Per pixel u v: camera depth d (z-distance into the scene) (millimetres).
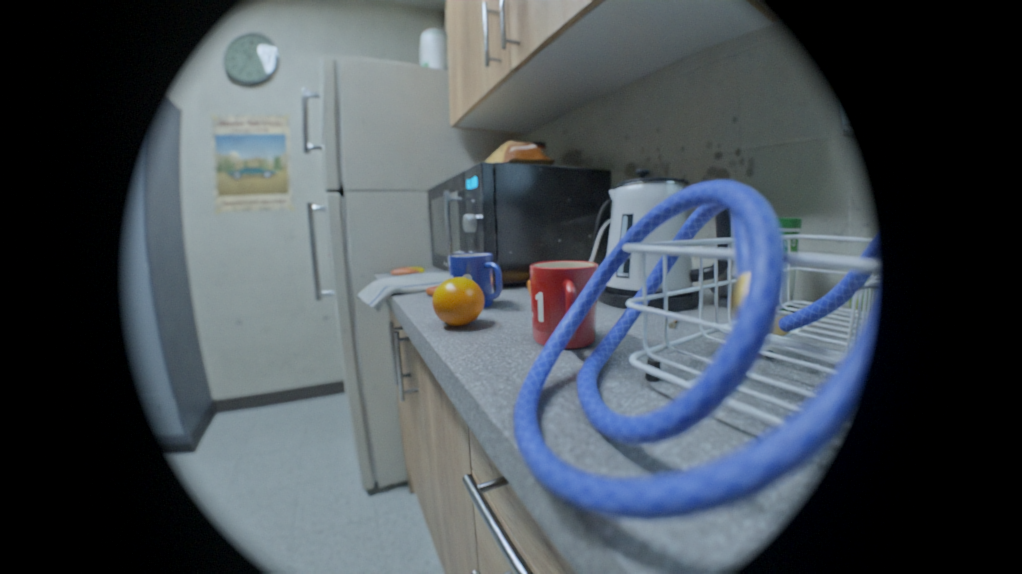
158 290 1306
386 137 1123
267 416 1815
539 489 186
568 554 162
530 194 765
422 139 1177
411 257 1209
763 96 546
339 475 1361
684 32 571
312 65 1821
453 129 1221
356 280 1136
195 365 1618
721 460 102
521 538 313
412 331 524
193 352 1617
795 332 324
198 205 1657
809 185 500
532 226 778
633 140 848
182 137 1565
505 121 1143
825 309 246
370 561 950
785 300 466
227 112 1659
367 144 1099
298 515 1118
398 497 1246
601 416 210
